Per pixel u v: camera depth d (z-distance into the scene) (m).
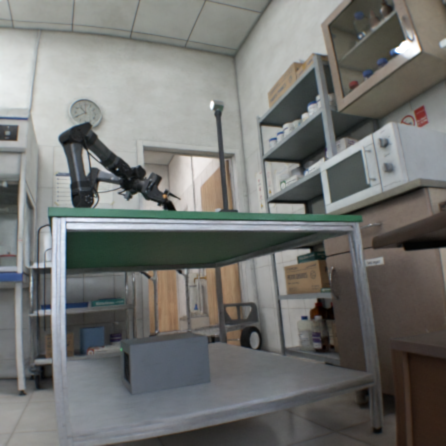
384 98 1.868
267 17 3.377
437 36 1.543
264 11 3.429
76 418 0.953
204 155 3.793
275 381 1.253
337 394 1.159
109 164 1.534
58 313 0.899
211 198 4.420
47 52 3.331
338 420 1.403
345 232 1.373
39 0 2.964
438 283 1.189
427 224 0.566
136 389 1.213
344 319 1.635
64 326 0.891
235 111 3.961
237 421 1.517
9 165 2.371
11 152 2.393
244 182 3.810
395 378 0.675
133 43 3.686
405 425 0.628
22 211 2.315
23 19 3.157
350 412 1.481
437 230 0.543
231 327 3.180
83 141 1.421
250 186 3.725
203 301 5.157
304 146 2.569
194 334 1.431
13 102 3.122
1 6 2.967
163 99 3.671
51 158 3.149
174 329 6.416
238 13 3.451
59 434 0.828
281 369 1.443
